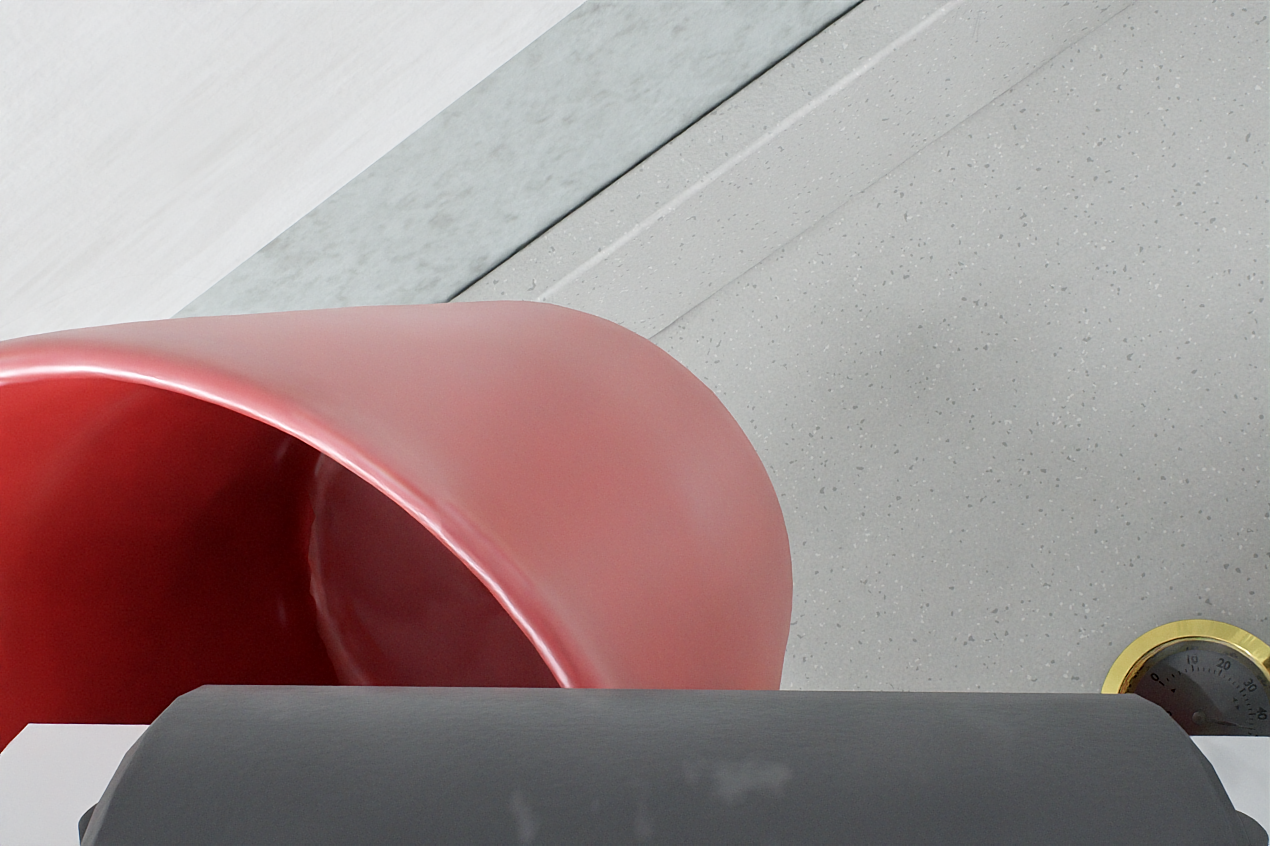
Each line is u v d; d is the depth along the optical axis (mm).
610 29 436
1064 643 471
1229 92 484
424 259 486
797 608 505
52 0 347
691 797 68
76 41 359
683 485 198
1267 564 454
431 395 167
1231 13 488
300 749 71
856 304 517
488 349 193
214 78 387
